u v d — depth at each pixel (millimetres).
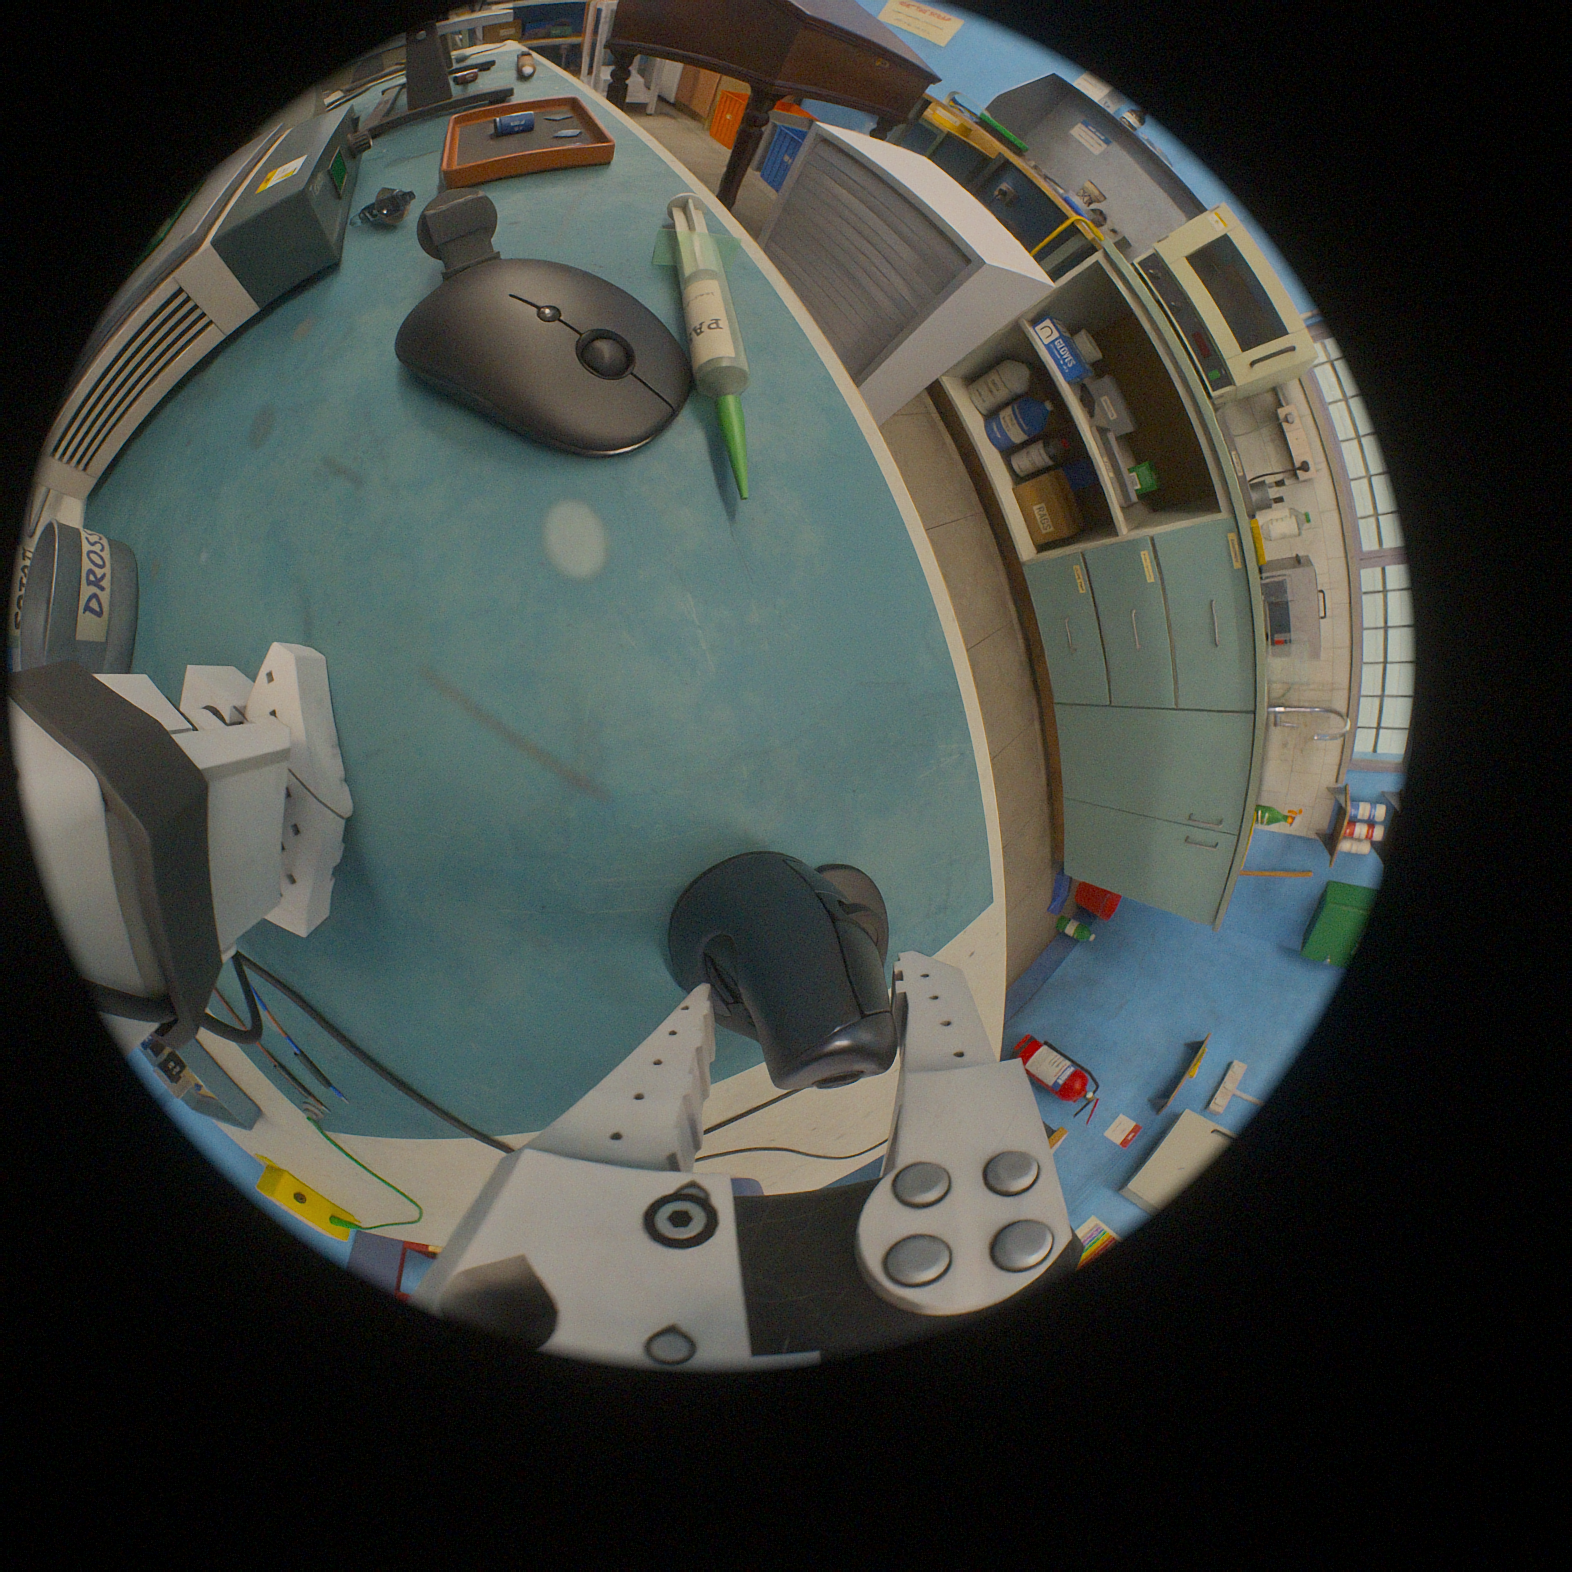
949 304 384
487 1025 92
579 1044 100
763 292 122
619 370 96
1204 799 568
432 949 90
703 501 114
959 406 1037
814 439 124
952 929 140
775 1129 120
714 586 115
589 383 92
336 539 86
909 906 132
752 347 120
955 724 137
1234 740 468
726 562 116
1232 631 446
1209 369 291
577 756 105
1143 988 746
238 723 73
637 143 108
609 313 89
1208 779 556
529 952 98
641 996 106
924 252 340
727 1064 113
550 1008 99
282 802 53
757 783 117
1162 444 692
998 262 290
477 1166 80
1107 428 711
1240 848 414
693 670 113
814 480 124
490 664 99
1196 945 677
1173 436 636
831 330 590
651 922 108
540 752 102
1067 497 957
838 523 125
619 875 106
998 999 158
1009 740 1182
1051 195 298
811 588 122
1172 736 679
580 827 104
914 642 132
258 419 71
